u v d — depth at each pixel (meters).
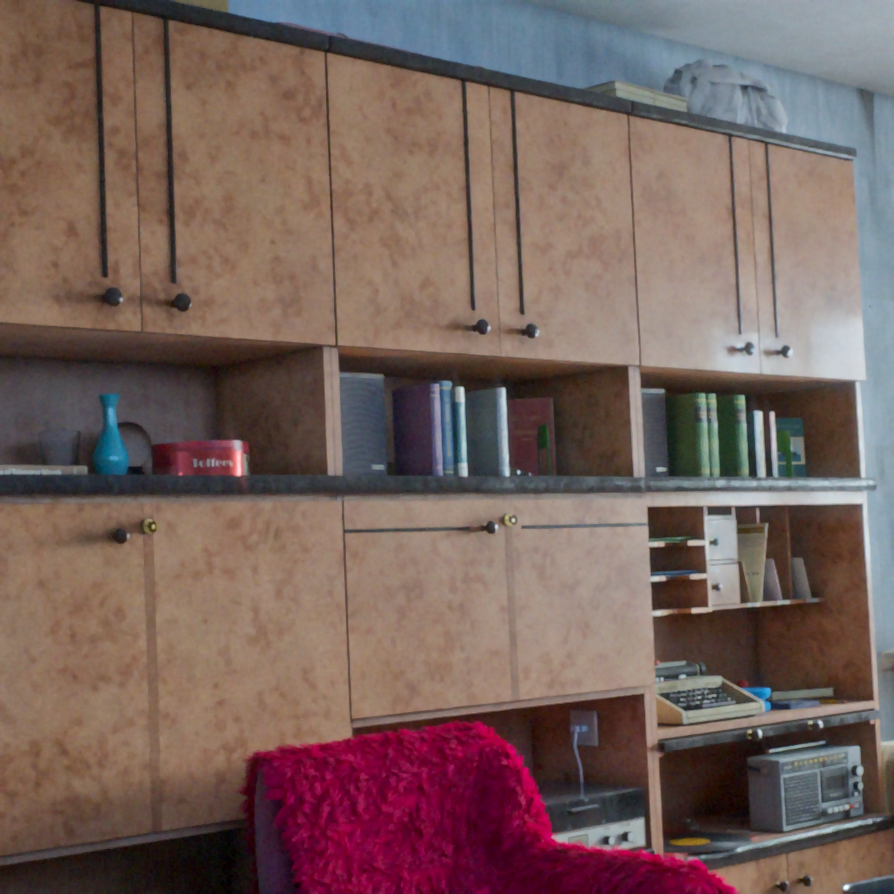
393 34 4.232
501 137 3.849
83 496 3.112
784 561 4.713
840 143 5.434
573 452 4.229
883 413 5.476
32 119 3.079
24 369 3.476
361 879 3.142
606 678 3.939
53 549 3.042
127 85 3.216
